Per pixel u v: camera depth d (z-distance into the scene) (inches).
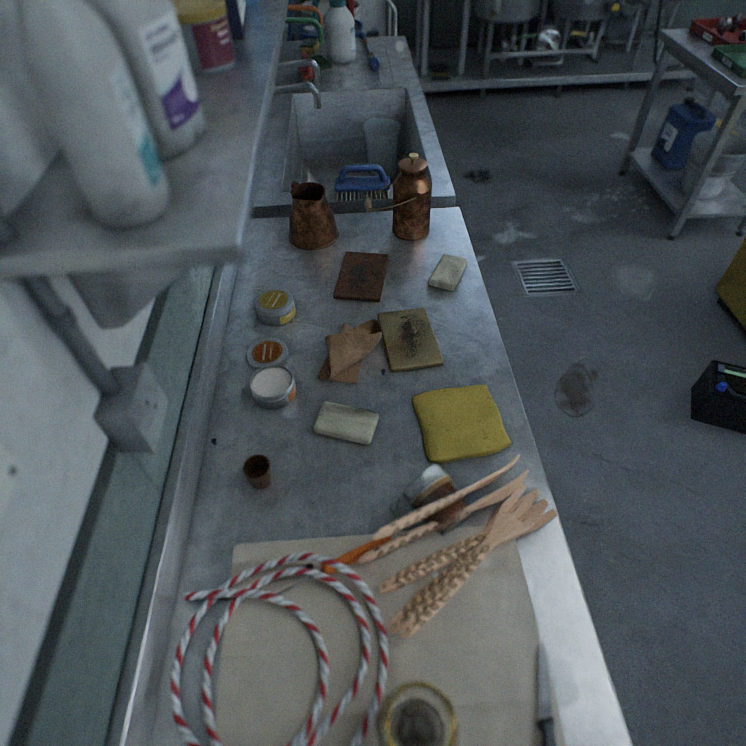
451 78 155.96
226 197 18.75
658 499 69.99
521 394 82.52
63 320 19.92
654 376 84.36
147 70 18.30
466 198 121.85
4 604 16.87
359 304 45.12
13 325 18.19
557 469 73.39
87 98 14.33
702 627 59.36
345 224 53.43
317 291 46.42
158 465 29.87
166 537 28.17
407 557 30.14
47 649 18.89
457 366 40.06
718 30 97.81
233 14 29.54
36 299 19.11
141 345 28.63
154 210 17.54
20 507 17.93
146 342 29.32
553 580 29.18
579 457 74.61
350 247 50.74
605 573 63.64
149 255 16.94
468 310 44.29
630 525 67.65
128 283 22.21
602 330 91.67
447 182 58.59
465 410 36.62
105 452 23.96
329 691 25.80
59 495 20.22
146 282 22.24
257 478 32.05
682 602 61.20
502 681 25.93
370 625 27.75
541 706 24.96
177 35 19.36
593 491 71.00
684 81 165.41
